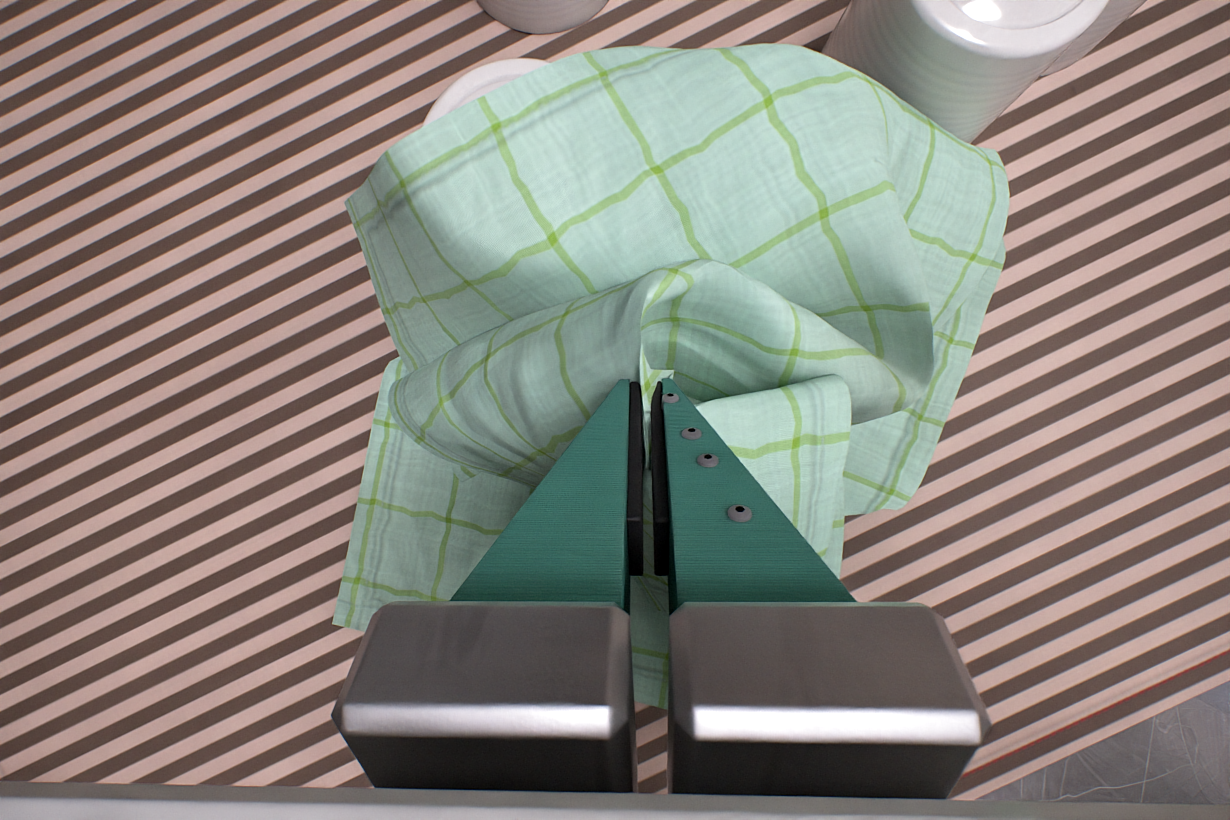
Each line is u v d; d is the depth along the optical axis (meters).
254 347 0.225
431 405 0.174
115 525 0.225
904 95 0.168
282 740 0.220
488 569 0.062
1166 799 0.207
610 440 0.084
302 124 0.227
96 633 0.224
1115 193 0.213
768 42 0.221
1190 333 0.211
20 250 0.230
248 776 0.220
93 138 0.231
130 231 0.229
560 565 0.063
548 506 0.072
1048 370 0.212
